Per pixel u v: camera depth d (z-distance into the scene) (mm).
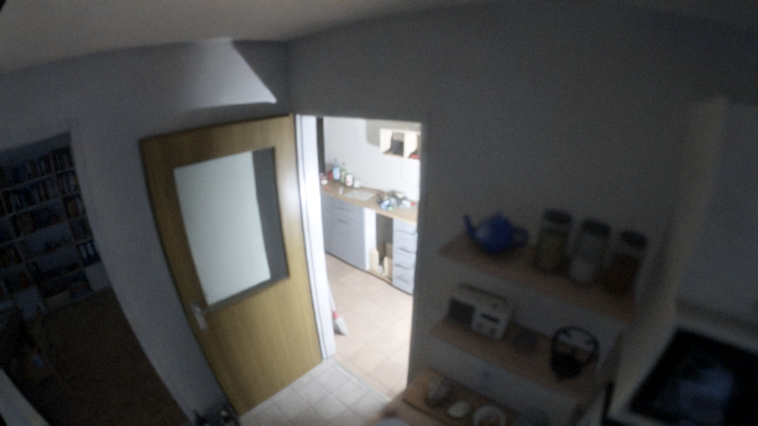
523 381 1161
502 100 935
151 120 1148
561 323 989
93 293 2717
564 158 854
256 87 1542
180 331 1485
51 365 1214
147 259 1277
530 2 754
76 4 380
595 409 784
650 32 548
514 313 1120
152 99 1120
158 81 1115
